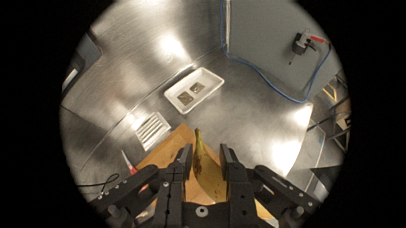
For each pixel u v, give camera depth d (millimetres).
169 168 67
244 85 469
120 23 169
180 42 370
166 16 250
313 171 810
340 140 905
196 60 499
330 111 1190
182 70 471
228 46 624
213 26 415
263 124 370
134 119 427
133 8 162
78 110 199
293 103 397
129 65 282
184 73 493
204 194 280
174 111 438
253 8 310
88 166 299
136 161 348
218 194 76
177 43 364
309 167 897
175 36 334
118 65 251
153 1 182
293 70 401
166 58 378
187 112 415
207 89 471
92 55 97
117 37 192
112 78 259
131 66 291
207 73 498
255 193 60
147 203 51
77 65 65
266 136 347
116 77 269
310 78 345
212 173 88
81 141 245
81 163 267
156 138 379
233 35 522
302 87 414
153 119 405
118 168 334
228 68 537
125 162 347
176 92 483
